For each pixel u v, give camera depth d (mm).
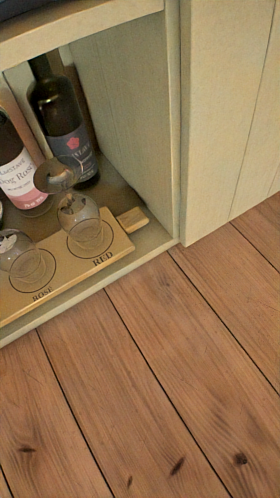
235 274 548
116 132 470
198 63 234
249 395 441
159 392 460
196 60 230
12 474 416
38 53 184
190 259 574
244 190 461
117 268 483
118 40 294
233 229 598
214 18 208
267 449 398
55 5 192
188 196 384
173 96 272
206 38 218
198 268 563
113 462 414
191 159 328
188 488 385
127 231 490
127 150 469
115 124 453
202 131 302
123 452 420
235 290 532
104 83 399
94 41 348
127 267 487
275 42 257
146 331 513
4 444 440
